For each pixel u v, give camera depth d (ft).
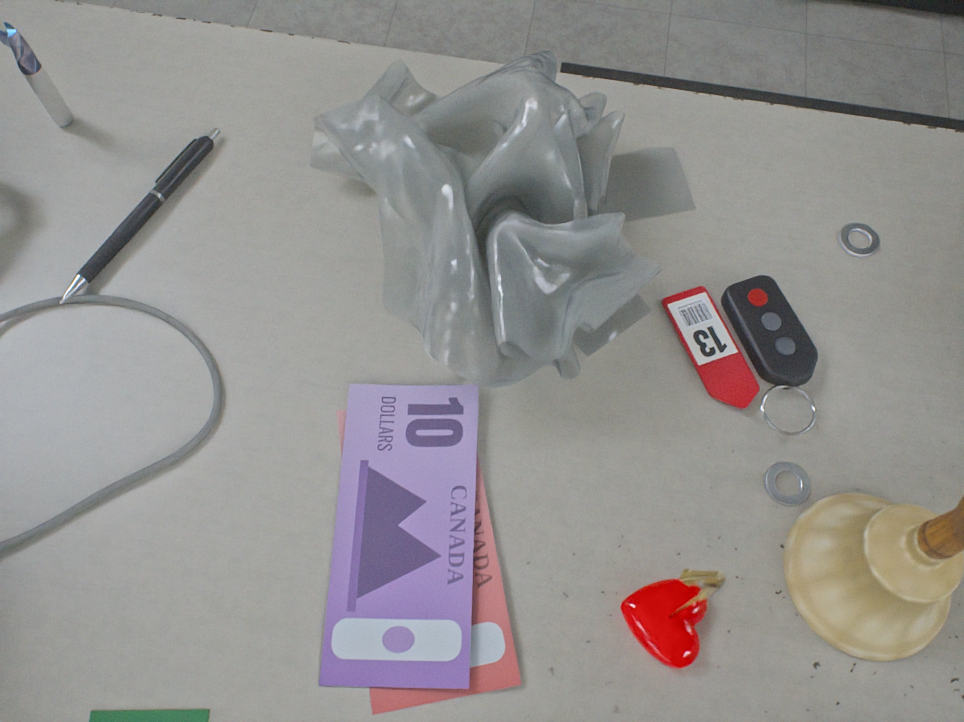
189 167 1.643
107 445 1.427
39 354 1.493
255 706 1.264
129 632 1.303
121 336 1.513
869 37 6.133
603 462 1.442
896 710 1.291
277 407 1.466
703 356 1.509
